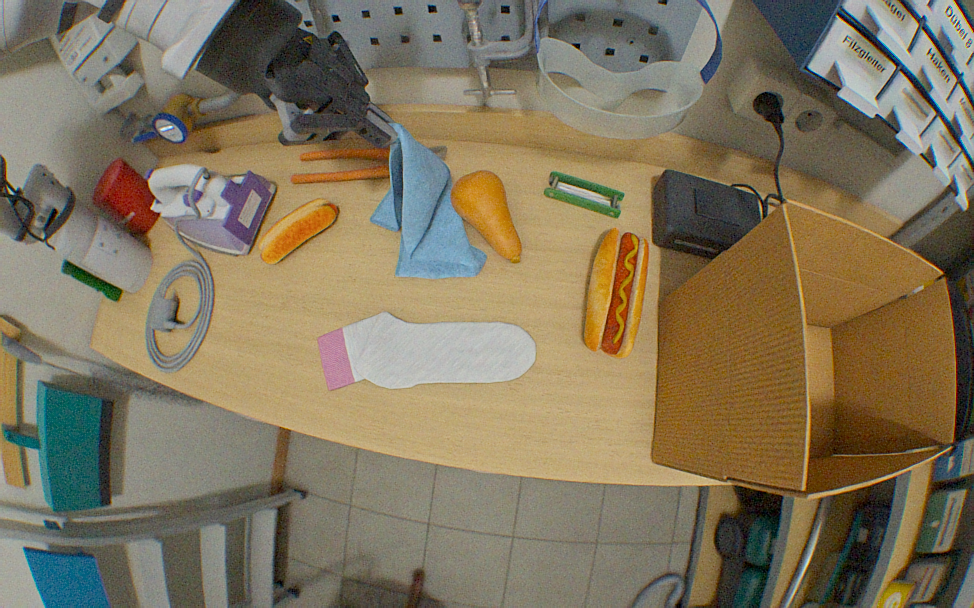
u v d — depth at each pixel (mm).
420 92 427
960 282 314
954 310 215
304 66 192
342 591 1021
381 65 364
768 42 249
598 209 443
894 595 162
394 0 278
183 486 670
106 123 356
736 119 370
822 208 446
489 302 418
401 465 1172
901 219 390
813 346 380
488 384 390
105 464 396
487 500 1133
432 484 1152
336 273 434
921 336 210
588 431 372
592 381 388
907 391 222
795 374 166
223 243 431
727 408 234
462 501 1133
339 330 409
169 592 407
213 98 365
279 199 475
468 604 1013
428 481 1155
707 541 963
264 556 832
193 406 740
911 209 351
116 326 421
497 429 375
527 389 388
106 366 460
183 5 104
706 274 296
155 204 400
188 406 721
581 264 430
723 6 233
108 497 380
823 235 209
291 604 988
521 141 478
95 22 122
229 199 377
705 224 387
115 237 363
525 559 1064
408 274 422
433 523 1109
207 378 395
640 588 1007
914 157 256
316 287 429
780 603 528
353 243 446
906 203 348
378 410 383
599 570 1040
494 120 444
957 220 269
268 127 474
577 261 431
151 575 396
